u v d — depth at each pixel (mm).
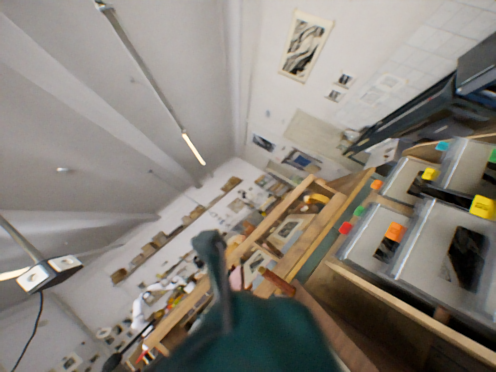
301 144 3500
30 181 1876
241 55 2435
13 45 989
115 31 1089
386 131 1556
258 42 2119
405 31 1342
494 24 1093
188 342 61
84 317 4211
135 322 1730
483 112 1064
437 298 284
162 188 4371
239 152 6163
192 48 2017
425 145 593
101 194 2878
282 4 1645
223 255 87
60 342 3612
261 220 2624
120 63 1620
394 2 1250
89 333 4020
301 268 726
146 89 2005
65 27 1216
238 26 2067
